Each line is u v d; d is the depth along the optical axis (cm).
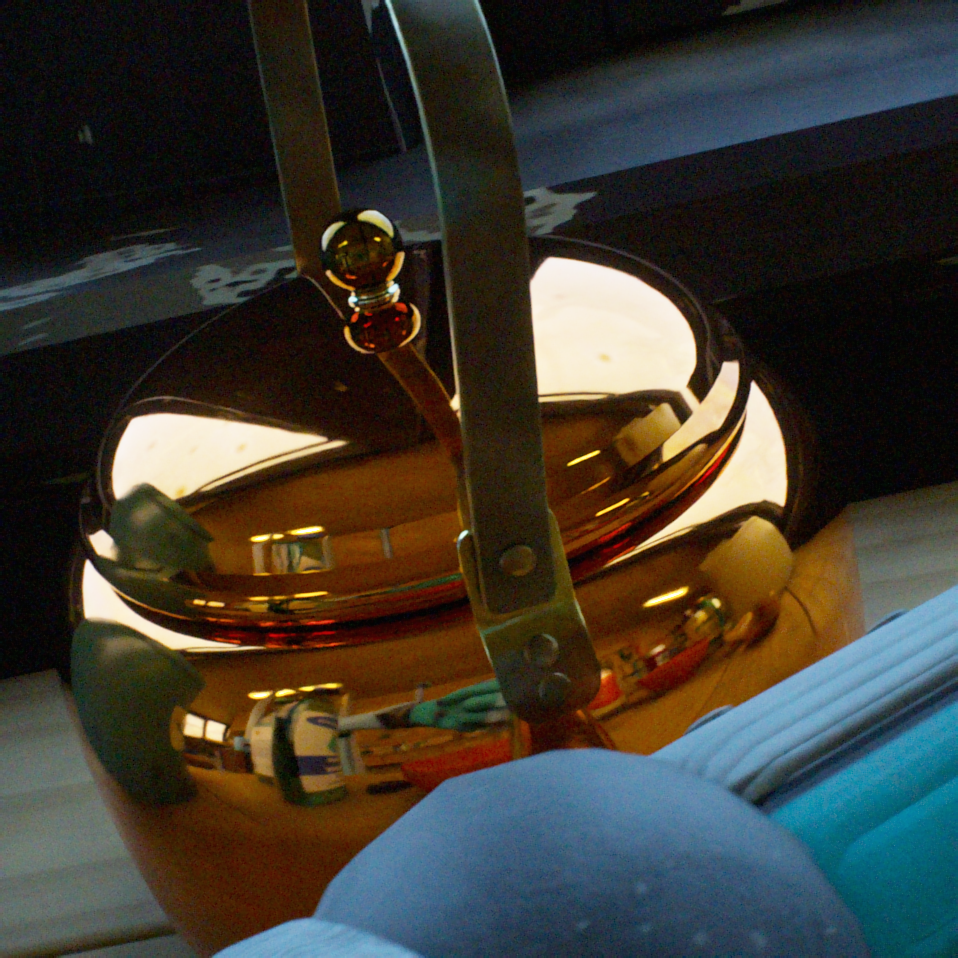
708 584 24.2
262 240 41.0
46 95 44.0
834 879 6.0
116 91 44.0
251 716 23.9
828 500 26.6
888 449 46.5
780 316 42.3
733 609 24.3
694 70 45.3
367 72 43.8
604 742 23.6
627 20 48.3
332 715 23.4
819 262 39.8
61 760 38.6
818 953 5.7
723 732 6.4
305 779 23.7
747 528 24.8
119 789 26.2
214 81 43.9
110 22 43.2
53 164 44.8
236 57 43.6
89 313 40.5
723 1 48.1
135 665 25.1
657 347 25.5
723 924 5.6
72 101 44.1
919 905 6.0
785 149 39.1
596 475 24.0
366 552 23.5
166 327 40.3
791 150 39.1
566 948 5.4
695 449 24.8
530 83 47.8
